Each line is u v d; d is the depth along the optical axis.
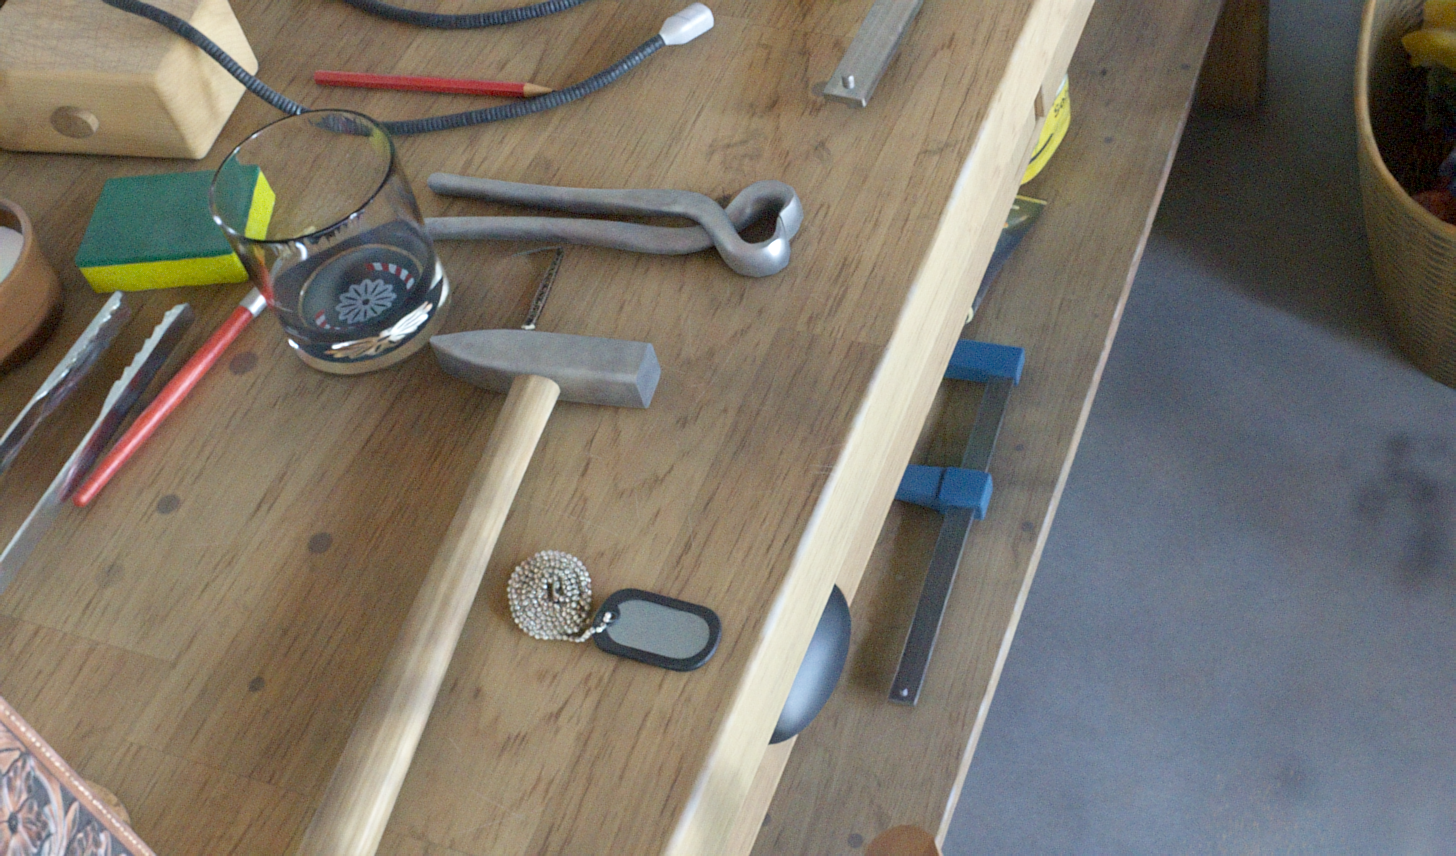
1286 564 1.723
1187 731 1.620
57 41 0.916
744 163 0.891
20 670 0.737
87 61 0.903
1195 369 1.887
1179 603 1.707
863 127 0.899
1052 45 0.987
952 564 1.490
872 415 0.795
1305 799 1.567
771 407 0.790
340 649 0.729
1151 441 1.832
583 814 0.672
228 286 0.871
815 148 0.893
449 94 0.947
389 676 0.697
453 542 0.736
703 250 0.855
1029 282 1.703
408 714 0.687
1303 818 1.555
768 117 0.911
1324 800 1.564
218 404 0.822
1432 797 1.556
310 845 0.652
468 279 0.858
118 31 0.916
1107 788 1.592
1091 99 1.857
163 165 0.934
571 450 0.785
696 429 0.786
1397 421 1.818
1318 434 1.818
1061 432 1.586
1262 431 1.827
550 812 0.674
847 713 1.427
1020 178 1.150
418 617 0.714
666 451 0.780
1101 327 1.659
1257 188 2.046
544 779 0.683
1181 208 2.037
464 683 0.714
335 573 0.754
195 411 0.821
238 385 0.828
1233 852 1.542
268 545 0.767
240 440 0.807
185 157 0.930
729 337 0.818
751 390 0.797
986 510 1.540
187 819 0.685
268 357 0.838
